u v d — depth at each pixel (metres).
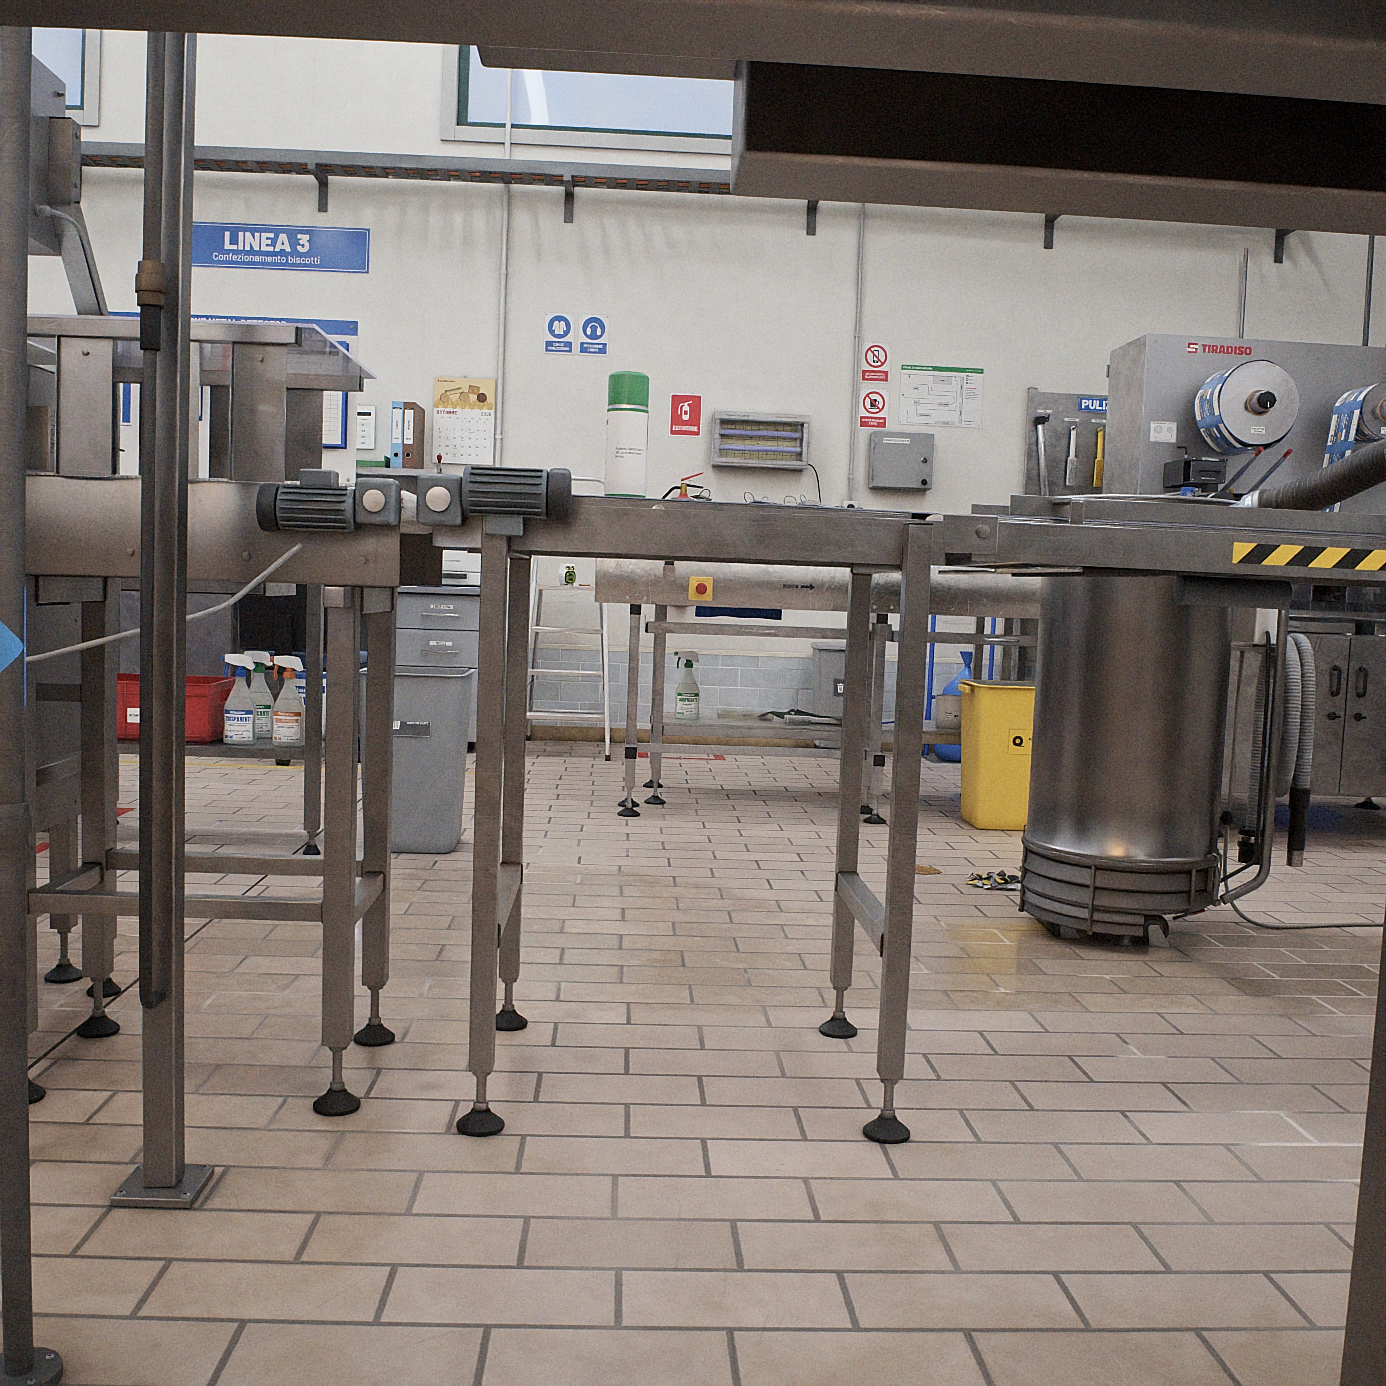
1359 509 4.991
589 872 3.671
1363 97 0.387
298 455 2.237
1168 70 0.375
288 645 5.429
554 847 3.999
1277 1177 1.844
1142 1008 2.611
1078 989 2.726
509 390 6.576
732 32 0.363
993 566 2.320
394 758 3.790
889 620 6.754
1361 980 2.857
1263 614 3.129
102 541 1.822
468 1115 1.916
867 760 4.730
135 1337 1.351
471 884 3.470
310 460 2.238
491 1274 1.513
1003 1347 1.400
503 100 6.541
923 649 1.882
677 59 0.509
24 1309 1.254
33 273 6.424
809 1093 2.107
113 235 6.428
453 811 3.837
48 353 2.087
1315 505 2.777
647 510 1.884
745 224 6.565
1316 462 4.969
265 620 5.442
